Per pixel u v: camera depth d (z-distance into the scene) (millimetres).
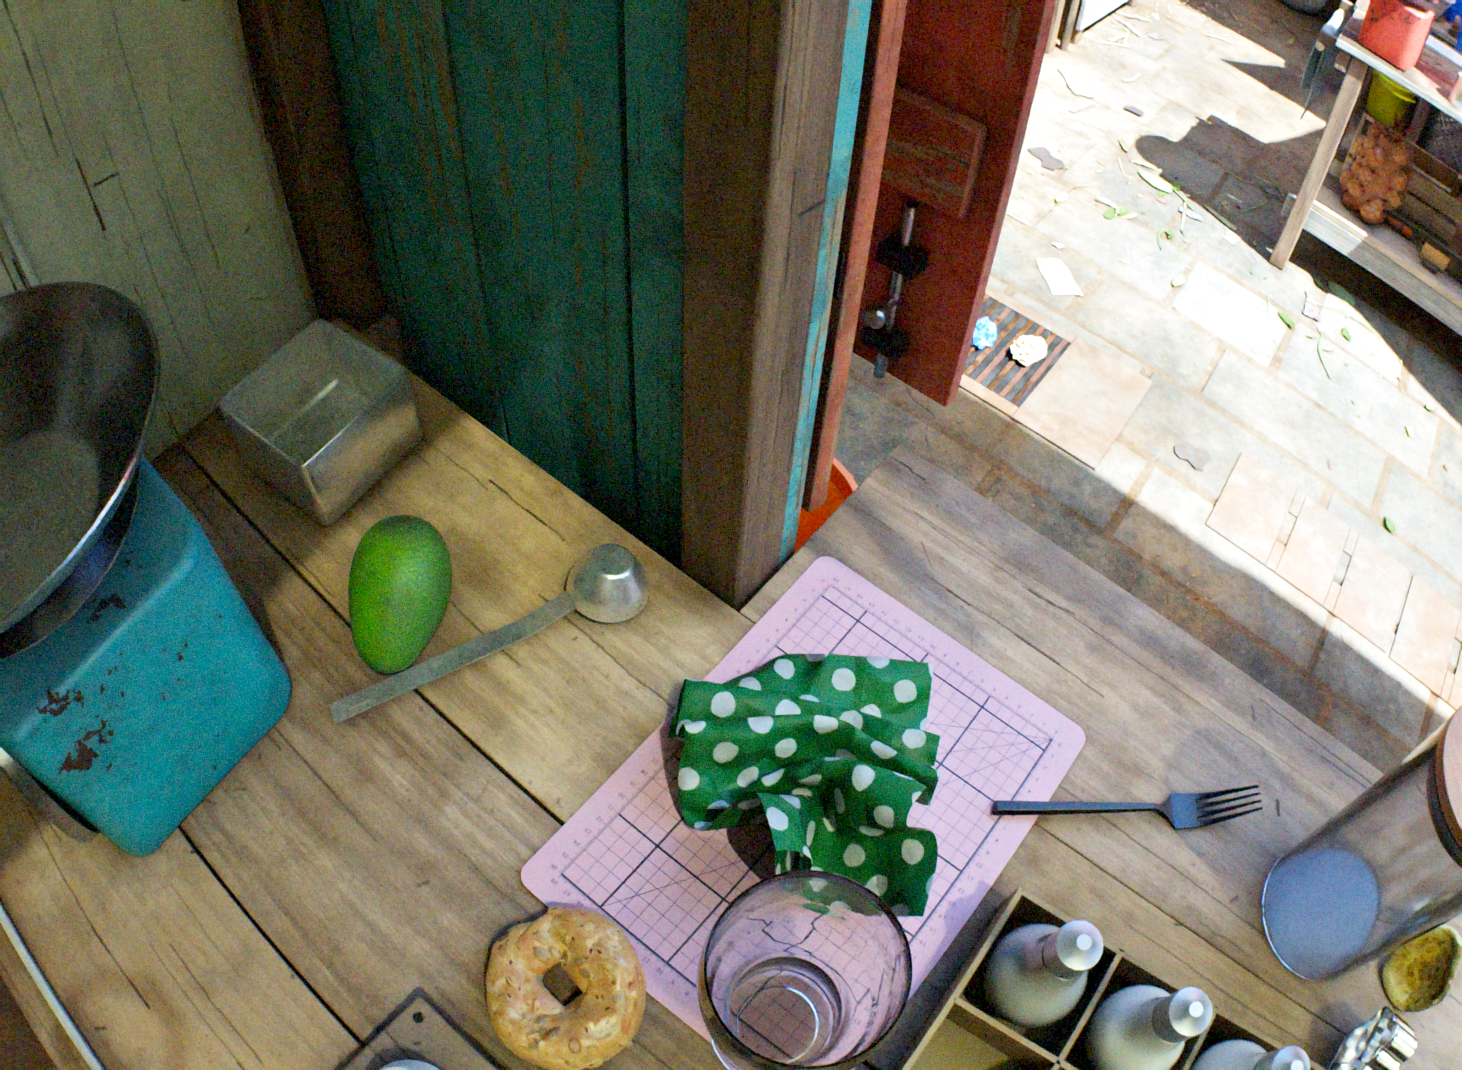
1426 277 2132
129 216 641
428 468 731
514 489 722
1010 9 514
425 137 656
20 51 482
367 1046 470
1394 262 2184
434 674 624
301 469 642
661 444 707
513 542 695
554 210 613
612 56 489
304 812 570
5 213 537
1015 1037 470
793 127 400
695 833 576
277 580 668
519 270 686
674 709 625
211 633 507
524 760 601
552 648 647
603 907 547
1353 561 1833
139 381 439
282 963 512
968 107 582
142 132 609
